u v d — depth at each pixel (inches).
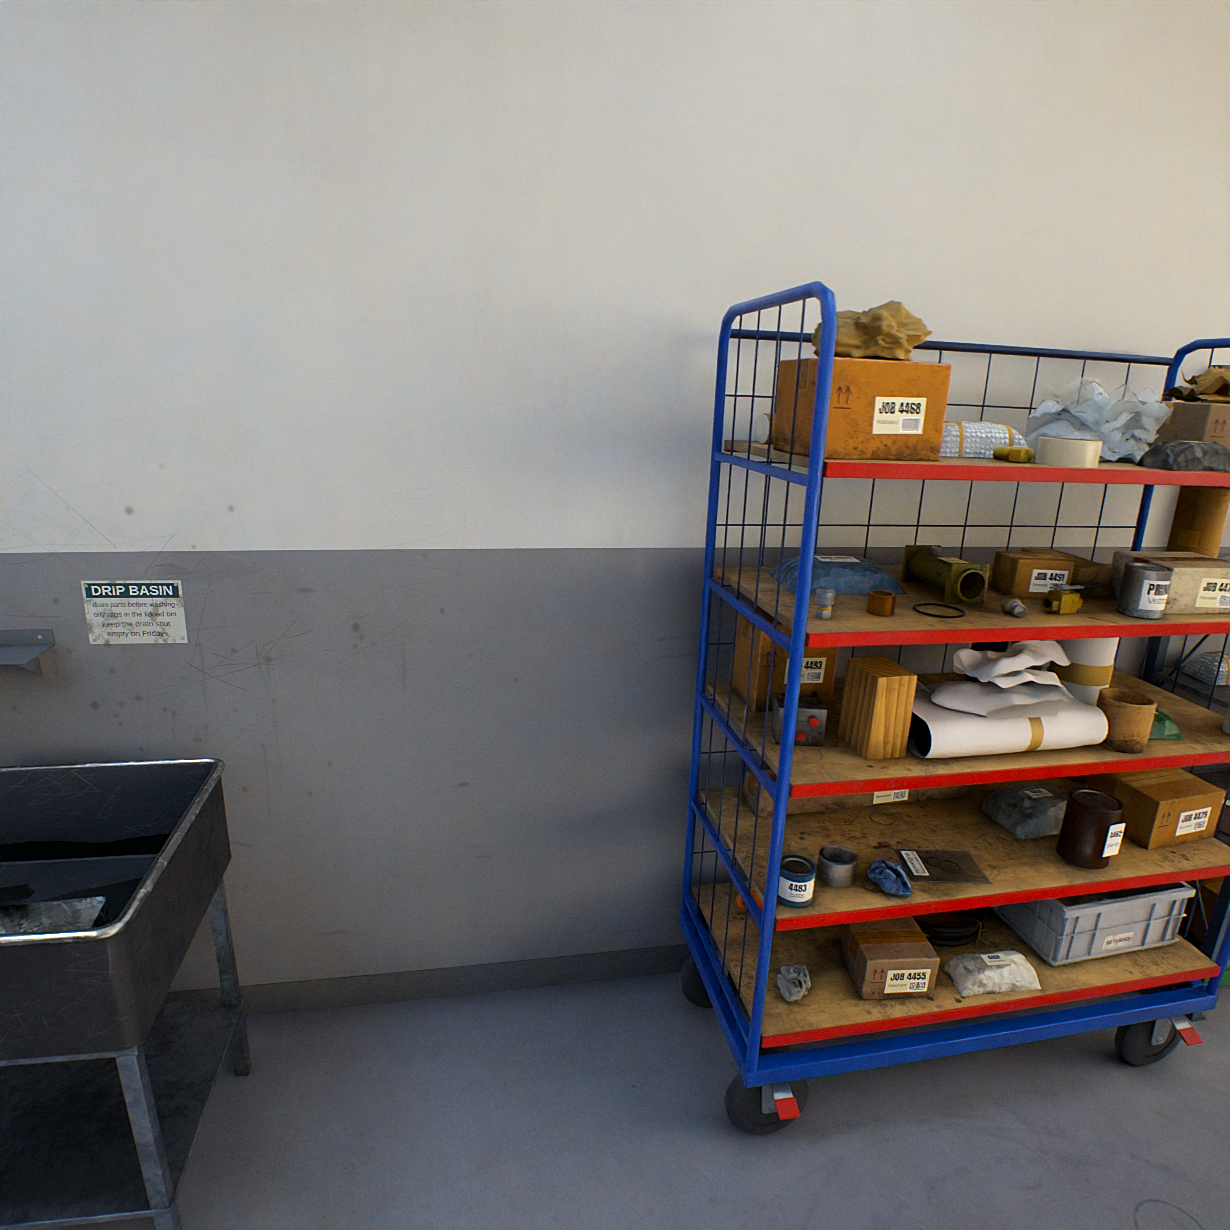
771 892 59.45
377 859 79.18
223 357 63.66
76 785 64.86
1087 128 71.69
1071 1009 71.87
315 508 68.44
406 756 76.61
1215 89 72.91
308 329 64.30
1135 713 62.90
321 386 65.74
